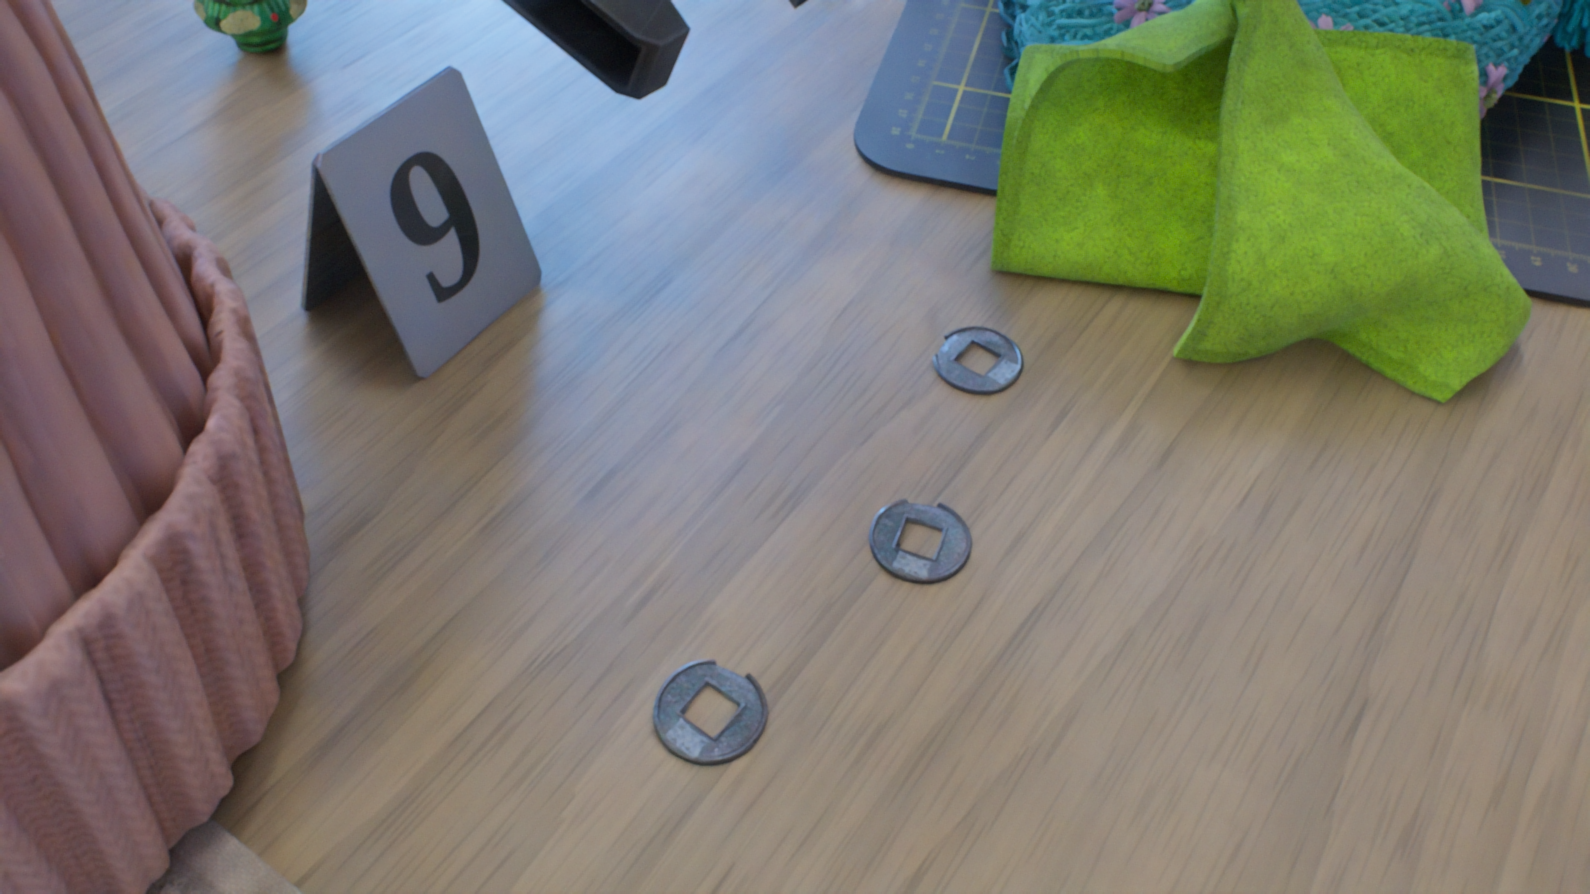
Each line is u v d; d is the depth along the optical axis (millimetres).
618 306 407
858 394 384
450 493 357
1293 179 379
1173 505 359
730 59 497
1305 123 387
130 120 463
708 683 318
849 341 398
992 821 297
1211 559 347
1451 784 306
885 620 332
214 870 283
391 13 512
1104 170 415
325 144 457
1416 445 375
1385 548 350
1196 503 359
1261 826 298
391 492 357
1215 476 366
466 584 337
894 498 358
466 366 388
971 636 329
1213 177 407
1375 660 328
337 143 358
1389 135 410
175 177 443
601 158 455
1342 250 373
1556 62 498
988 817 298
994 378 388
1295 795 303
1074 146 418
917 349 397
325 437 369
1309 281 374
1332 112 391
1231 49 411
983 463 367
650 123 469
